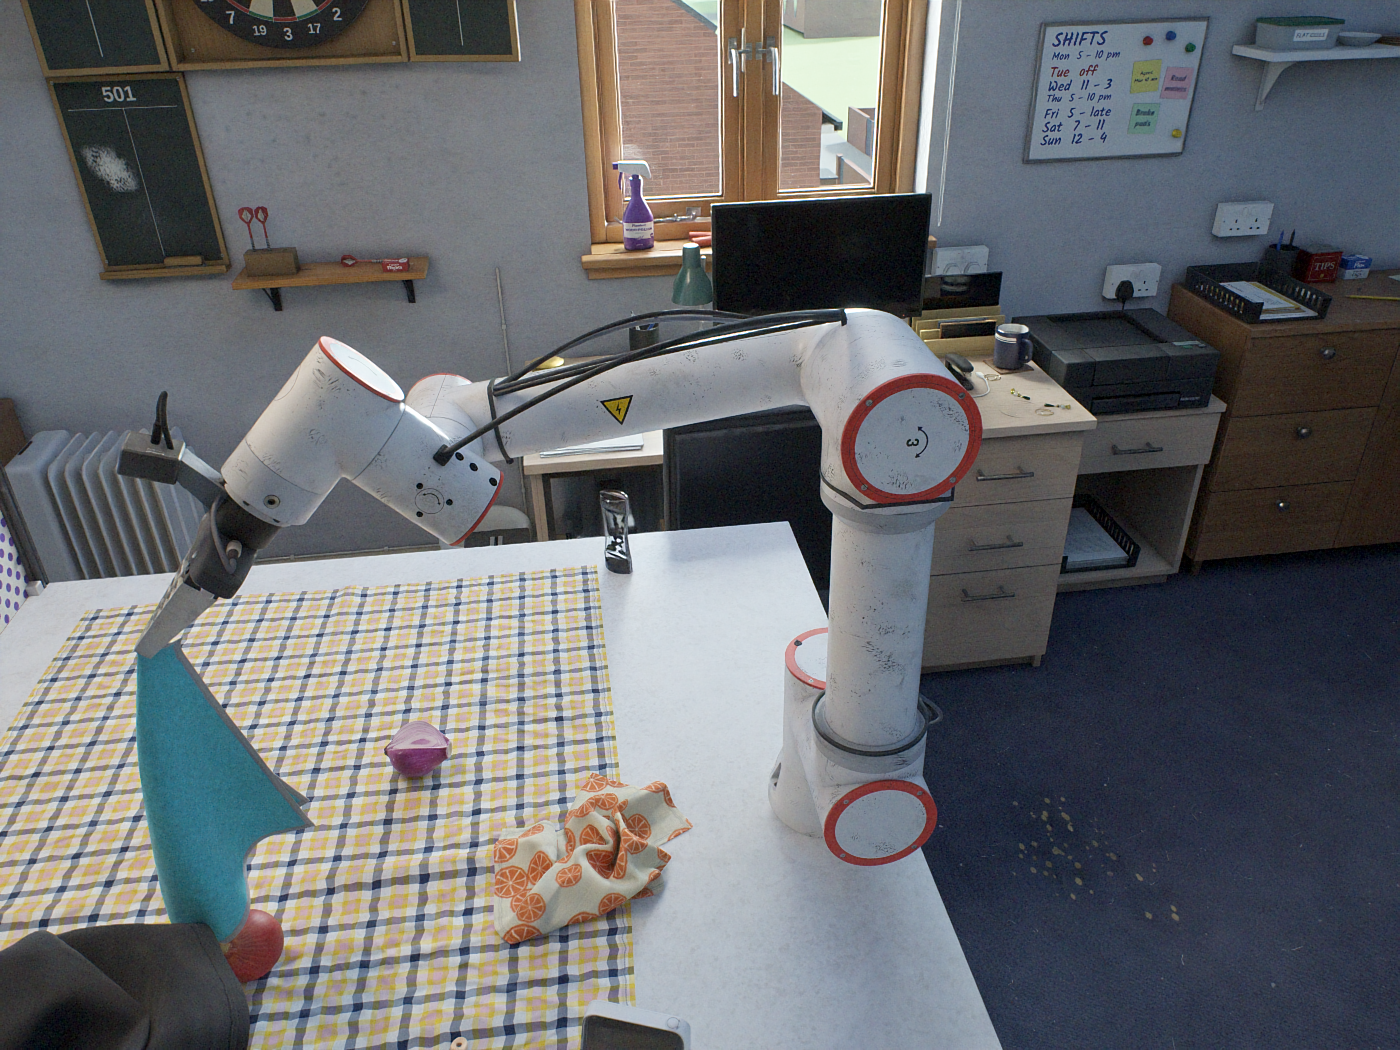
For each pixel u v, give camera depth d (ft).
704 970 3.606
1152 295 10.013
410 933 3.756
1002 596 8.596
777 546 5.976
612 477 9.944
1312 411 9.508
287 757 4.551
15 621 5.475
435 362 9.484
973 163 9.269
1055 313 10.098
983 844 7.562
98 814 4.282
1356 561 10.666
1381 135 9.666
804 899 3.856
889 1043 3.363
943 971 3.586
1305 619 9.831
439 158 8.634
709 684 4.929
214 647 5.244
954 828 7.697
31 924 3.811
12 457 9.002
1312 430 9.598
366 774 4.452
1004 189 9.424
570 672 5.021
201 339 9.093
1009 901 7.128
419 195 8.756
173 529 8.933
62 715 4.818
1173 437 9.381
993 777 8.137
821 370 3.006
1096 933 6.895
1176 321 10.104
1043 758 8.306
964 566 8.570
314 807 4.293
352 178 8.617
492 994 3.538
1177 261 10.006
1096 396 9.002
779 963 3.625
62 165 8.273
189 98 8.150
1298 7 8.993
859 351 2.896
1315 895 7.124
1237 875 7.282
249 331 9.116
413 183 8.702
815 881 3.926
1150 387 9.032
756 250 8.428
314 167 8.536
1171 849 7.491
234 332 9.102
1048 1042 6.245
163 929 3.190
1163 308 10.232
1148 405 9.111
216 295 8.927
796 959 3.637
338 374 2.721
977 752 8.379
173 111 8.158
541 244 9.095
